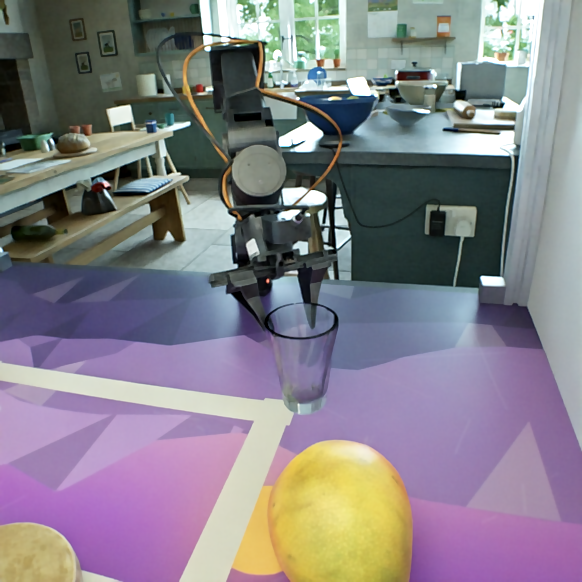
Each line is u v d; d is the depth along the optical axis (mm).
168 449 549
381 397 617
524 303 808
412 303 842
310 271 608
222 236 3581
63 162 2540
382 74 4933
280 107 4772
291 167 1529
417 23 4635
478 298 846
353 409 599
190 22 5211
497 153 1322
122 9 5356
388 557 325
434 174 1397
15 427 589
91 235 3789
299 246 3314
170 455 540
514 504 453
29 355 745
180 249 3381
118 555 424
